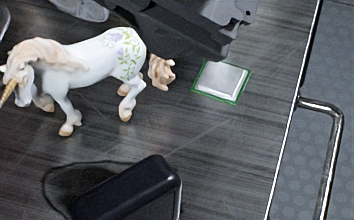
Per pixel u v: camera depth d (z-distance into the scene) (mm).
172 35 439
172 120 639
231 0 410
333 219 1693
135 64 594
